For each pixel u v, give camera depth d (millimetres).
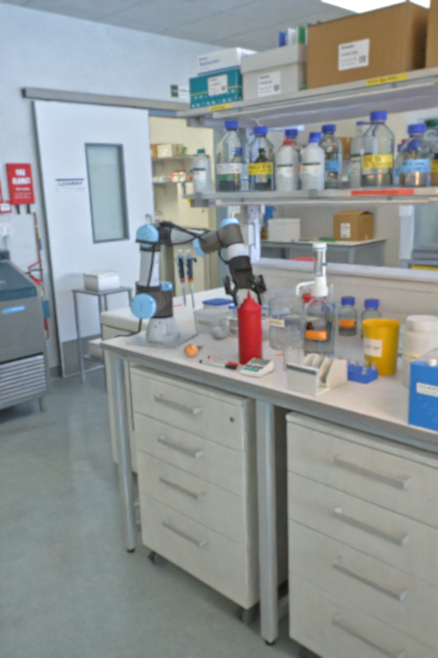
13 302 3749
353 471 1558
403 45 1680
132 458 3006
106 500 2868
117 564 2380
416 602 1500
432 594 1462
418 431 1366
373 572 1576
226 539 1983
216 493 1974
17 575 2340
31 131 4337
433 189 1682
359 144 2053
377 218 5743
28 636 2021
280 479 2009
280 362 1903
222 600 2154
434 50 1621
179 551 2189
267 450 1769
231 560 1985
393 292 2174
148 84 5011
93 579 2296
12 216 4322
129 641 1979
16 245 4373
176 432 2065
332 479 1613
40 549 2500
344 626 1637
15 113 4236
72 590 2239
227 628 2019
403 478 1455
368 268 2306
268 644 1937
